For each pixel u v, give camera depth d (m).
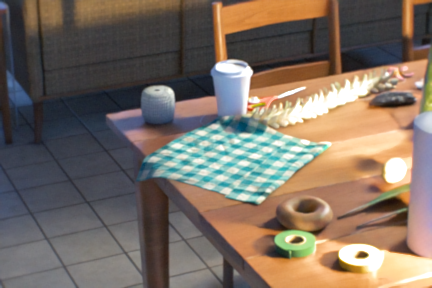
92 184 3.893
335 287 1.756
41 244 3.482
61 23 4.084
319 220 1.920
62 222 3.622
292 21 4.508
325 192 2.082
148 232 2.515
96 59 4.213
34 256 3.409
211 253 3.406
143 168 2.231
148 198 2.479
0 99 4.167
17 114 4.544
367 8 4.635
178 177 2.155
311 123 2.408
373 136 2.339
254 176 2.150
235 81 2.381
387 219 1.973
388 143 2.297
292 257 1.850
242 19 2.837
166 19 4.260
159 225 2.520
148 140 2.336
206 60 4.426
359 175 2.151
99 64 4.239
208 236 2.158
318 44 4.620
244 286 3.216
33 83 4.152
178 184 2.128
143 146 2.306
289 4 2.902
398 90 2.592
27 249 3.453
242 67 2.416
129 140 2.345
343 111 2.472
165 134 2.365
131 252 3.421
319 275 1.792
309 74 2.982
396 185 2.105
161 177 2.183
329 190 2.090
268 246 1.887
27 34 4.057
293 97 2.561
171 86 4.826
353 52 5.221
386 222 1.963
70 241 3.497
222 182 2.128
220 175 2.159
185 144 2.308
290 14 2.914
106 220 3.630
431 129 1.765
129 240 3.496
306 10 2.928
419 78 2.667
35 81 4.149
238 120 2.375
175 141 2.324
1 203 3.763
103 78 4.268
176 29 4.299
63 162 4.077
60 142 4.257
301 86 2.629
